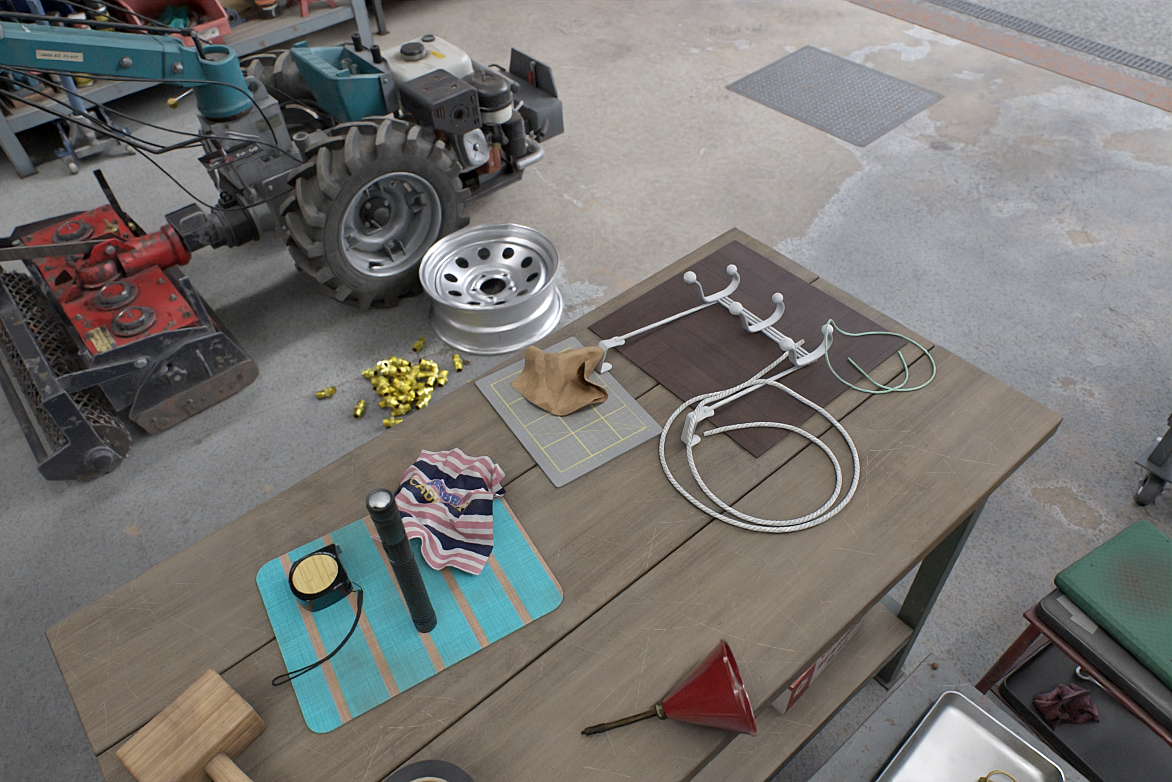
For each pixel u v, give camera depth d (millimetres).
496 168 2822
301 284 2724
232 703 864
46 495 2165
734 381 1224
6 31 1867
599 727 877
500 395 1226
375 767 869
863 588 986
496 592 1002
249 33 3583
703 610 975
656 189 3011
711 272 1400
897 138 3175
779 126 3275
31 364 2053
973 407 1172
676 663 932
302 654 958
